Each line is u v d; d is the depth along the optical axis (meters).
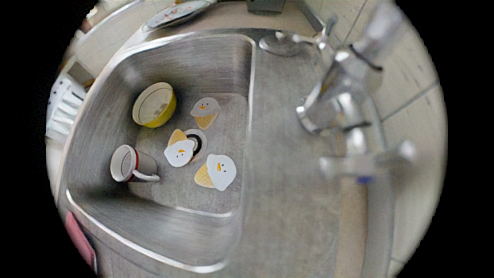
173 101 0.293
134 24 0.526
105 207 0.137
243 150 0.298
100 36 0.497
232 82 0.318
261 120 0.132
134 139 0.303
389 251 0.054
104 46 0.594
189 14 0.253
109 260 0.075
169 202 0.258
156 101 0.340
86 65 0.690
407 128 0.069
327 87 0.079
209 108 0.331
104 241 0.081
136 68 0.251
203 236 0.154
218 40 0.211
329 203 0.101
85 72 0.748
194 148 0.301
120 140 0.254
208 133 0.317
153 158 0.288
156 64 0.253
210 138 0.312
